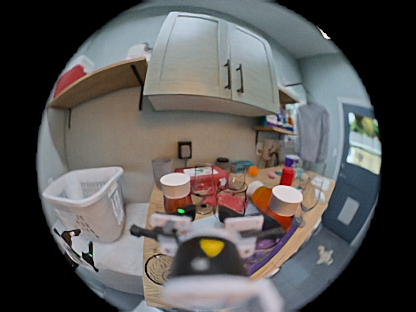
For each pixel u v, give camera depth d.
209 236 0.067
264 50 0.408
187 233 0.080
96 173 0.407
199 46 0.311
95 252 0.148
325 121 0.624
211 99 0.443
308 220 0.266
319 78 0.702
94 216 0.192
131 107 0.536
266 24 0.399
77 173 0.328
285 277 0.445
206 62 0.353
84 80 0.148
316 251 0.545
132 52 0.273
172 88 0.343
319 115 0.690
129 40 0.286
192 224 0.328
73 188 0.290
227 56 0.361
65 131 0.279
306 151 0.951
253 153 0.962
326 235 0.673
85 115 0.375
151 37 0.361
